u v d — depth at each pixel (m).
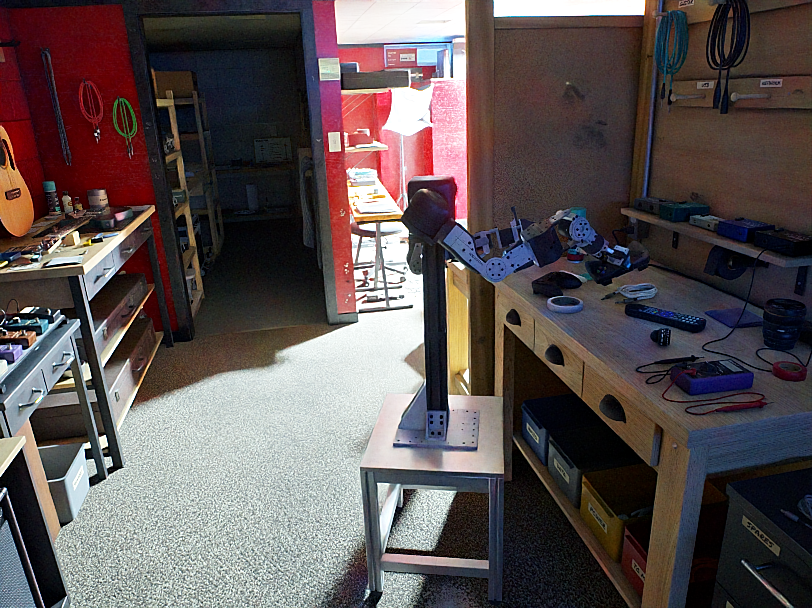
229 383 3.307
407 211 1.477
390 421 1.926
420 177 1.627
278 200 7.394
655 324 1.580
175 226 3.748
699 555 1.682
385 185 7.103
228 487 2.411
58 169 3.451
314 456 2.598
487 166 2.119
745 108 1.663
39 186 3.360
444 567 1.778
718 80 1.628
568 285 1.873
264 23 4.688
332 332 3.966
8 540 1.616
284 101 7.043
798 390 1.212
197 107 5.642
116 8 3.255
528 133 2.118
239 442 2.728
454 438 1.797
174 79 5.571
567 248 1.476
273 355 3.647
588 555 1.979
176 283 3.782
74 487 2.258
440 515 2.200
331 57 3.558
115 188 3.546
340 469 2.499
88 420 2.396
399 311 4.299
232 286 5.050
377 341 3.790
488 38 1.980
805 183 1.495
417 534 2.110
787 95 1.492
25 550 1.679
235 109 6.962
